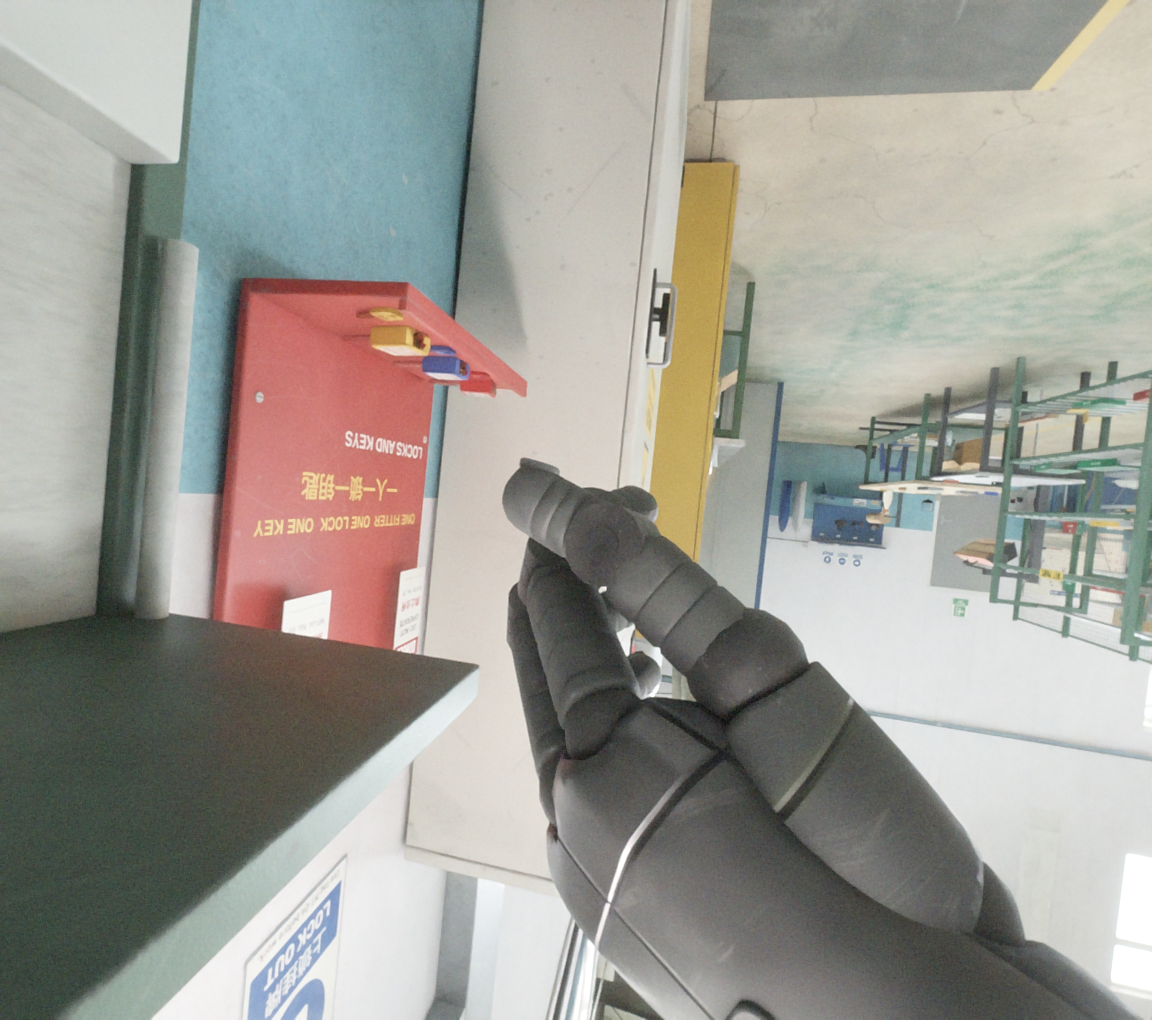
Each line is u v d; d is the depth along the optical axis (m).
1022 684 8.785
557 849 0.116
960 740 8.958
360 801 0.210
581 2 0.928
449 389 0.977
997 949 0.080
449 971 1.269
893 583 9.137
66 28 0.275
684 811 0.092
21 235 0.296
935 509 9.016
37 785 0.175
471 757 0.972
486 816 0.967
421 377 0.843
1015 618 8.716
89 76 0.288
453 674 0.314
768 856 0.086
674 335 1.991
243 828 0.165
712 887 0.088
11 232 0.292
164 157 0.335
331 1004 0.818
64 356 0.323
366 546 0.743
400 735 0.238
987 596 8.892
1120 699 8.532
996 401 4.111
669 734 0.100
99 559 0.355
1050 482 4.169
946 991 0.075
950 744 8.986
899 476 9.112
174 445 0.360
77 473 0.336
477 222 0.965
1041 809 8.729
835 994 0.079
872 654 9.203
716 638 0.104
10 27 0.254
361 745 0.222
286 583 0.593
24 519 0.311
